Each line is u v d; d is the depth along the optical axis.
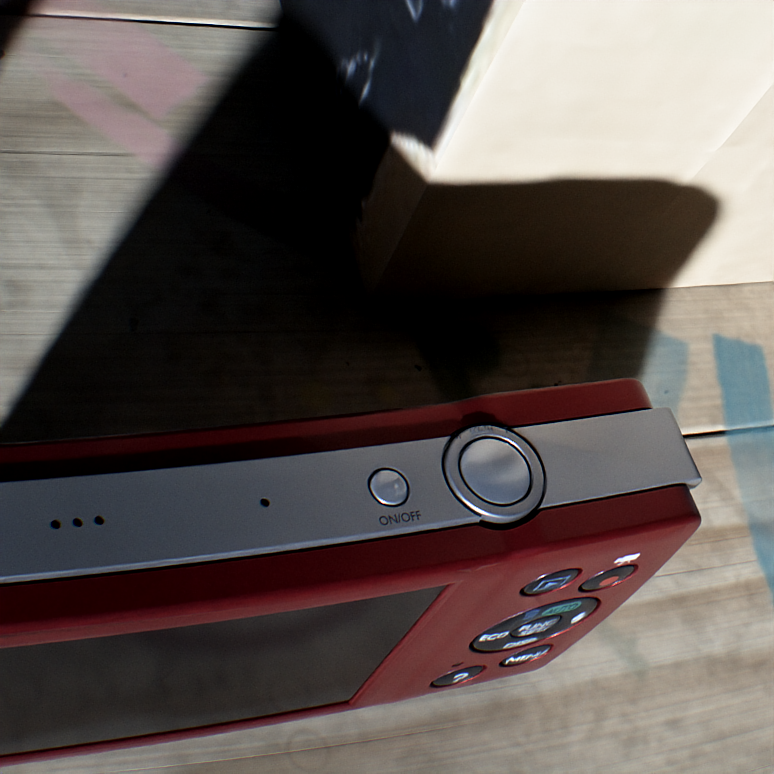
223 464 0.121
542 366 0.218
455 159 0.183
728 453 0.224
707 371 0.235
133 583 0.109
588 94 0.180
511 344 0.218
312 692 0.148
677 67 0.182
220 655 0.125
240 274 0.201
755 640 0.201
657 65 0.180
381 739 0.163
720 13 0.175
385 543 0.125
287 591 0.117
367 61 0.199
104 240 0.192
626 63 0.177
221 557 0.115
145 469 0.117
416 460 0.132
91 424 0.172
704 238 0.229
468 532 0.130
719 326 0.243
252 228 0.207
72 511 0.109
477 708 0.173
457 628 0.144
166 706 0.134
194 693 0.133
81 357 0.177
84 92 0.207
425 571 0.125
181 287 0.194
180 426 0.179
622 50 0.174
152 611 0.109
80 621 0.104
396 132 0.192
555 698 0.179
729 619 0.202
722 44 0.181
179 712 0.137
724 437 0.226
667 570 0.203
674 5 0.170
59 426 0.169
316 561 0.120
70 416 0.171
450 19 0.176
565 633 0.164
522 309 0.224
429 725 0.167
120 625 0.107
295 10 0.231
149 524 0.113
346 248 0.214
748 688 0.195
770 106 0.198
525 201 0.198
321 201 0.218
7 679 0.110
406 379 0.203
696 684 0.191
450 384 0.207
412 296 0.211
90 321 0.182
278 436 0.127
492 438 0.138
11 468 0.110
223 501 0.118
